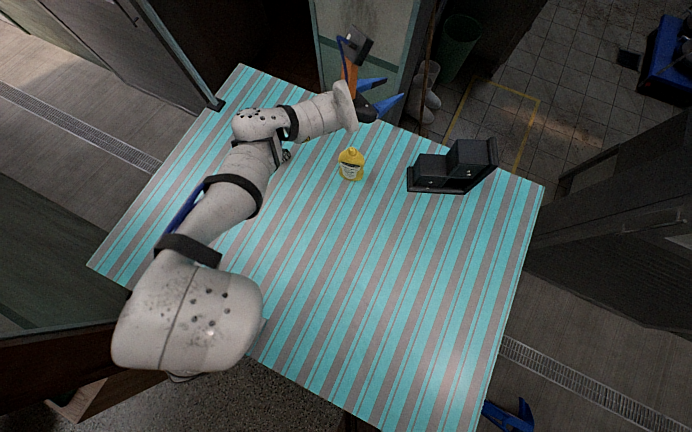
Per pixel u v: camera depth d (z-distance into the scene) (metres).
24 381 0.611
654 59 2.133
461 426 0.762
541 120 2.142
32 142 2.052
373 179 0.984
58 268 0.978
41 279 0.850
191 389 1.580
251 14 1.925
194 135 1.032
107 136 2.075
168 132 2.086
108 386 1.040
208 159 1.003
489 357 0.814
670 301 1.257
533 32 2.414
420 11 0.680
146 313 0.186
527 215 0.948
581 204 1.162
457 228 0.932
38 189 1.940
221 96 1.086
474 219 0.942
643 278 1.205
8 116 2.118
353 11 0.748
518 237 0.924
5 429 1.516
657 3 2.531
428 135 2.094
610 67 2.303
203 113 1.062
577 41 2.387
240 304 0.220
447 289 0.872
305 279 0.878
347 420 1.407
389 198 0.963
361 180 0.982
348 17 0.772
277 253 0.902
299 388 1.585
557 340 1.671
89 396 0.997
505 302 0.861
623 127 2.128
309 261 0.895
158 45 1.347
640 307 1.479
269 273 0.883
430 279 0.881
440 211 0.950
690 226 0.807
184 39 1.423
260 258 0.897
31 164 1.998
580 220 1.123
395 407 0.775
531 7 1.723
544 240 1.289
